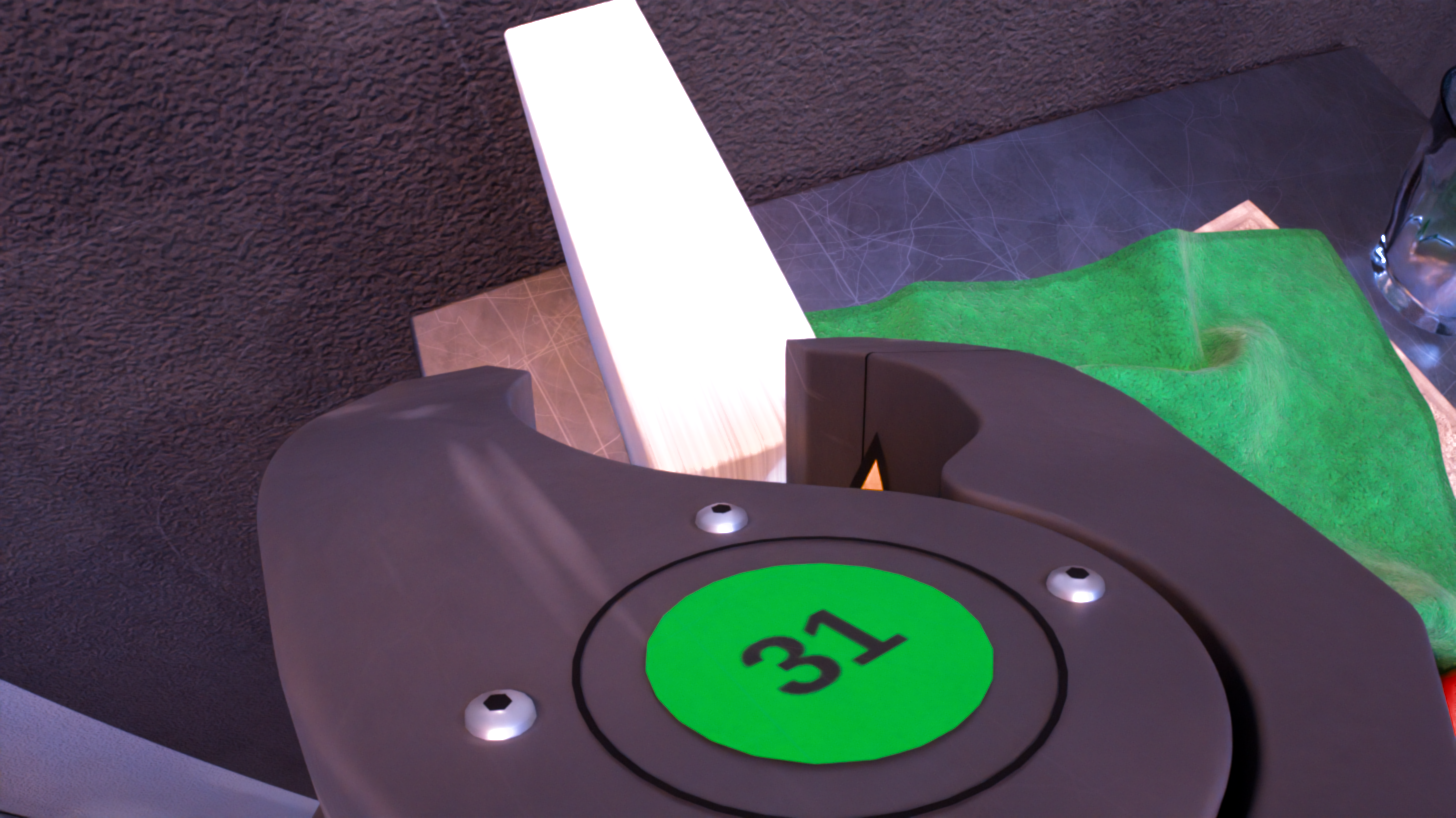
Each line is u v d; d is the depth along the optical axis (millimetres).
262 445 379
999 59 350
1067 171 368
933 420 93
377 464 73
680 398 165
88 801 660
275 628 51
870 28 315
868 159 374
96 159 239
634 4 238
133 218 262
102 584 415
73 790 629
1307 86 398
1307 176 365
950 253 347
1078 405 80
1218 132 380
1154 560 53
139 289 285
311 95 255
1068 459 69
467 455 74
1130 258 319
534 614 51
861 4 304
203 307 304
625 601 52
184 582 442
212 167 260
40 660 451
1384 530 269
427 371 329
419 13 248
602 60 224
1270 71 403
